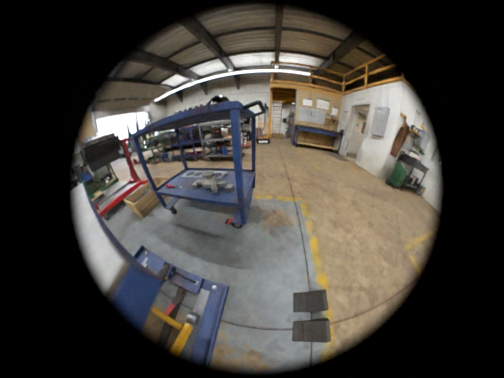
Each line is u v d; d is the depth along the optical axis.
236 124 0.354
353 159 3.120
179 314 0.249
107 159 0.610
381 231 0.614
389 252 0.420
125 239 0.510
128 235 0.554
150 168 2.123
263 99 6.016
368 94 1.459
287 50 2.491
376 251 0.478
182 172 1.014
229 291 0.414
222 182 0.693
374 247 0.512
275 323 0.272
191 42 1.493
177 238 0.662
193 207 0.977
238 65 3.998
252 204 1.044
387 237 0.539
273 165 1.973
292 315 0.299
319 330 0.179
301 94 3.050
